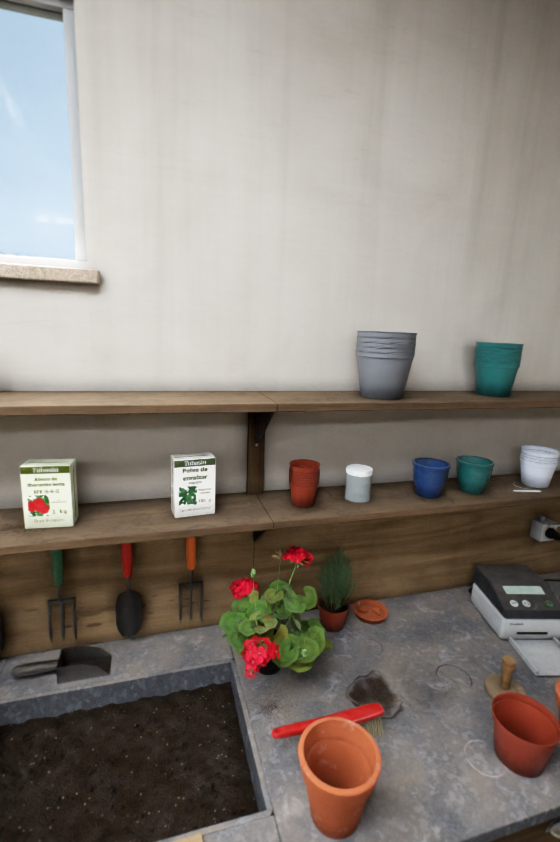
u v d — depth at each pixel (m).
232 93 1.125
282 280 1.262
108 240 1.114
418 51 1.237
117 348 1.173
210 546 1.344
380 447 1.473
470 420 1.556
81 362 1.155
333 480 1.448
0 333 1.089
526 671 1.263
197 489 1.161
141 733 1.104
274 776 0.936
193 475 1.149
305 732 0.879
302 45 1.148
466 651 1.334
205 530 1.105
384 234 1.321
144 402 1.029
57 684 1.152
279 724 1.060
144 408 1.000
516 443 1.639
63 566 1.194
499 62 1.311
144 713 1.159
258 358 1.289
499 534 1.677
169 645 1.309
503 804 0.898
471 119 1.323
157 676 1.197
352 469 1.305
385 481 1.507
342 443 1.429
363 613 1.486
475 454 1.595
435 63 1.257
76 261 1.169
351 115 1.221
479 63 1.294
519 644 1.356
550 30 1.336
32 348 1.116
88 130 1.053
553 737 0.970
